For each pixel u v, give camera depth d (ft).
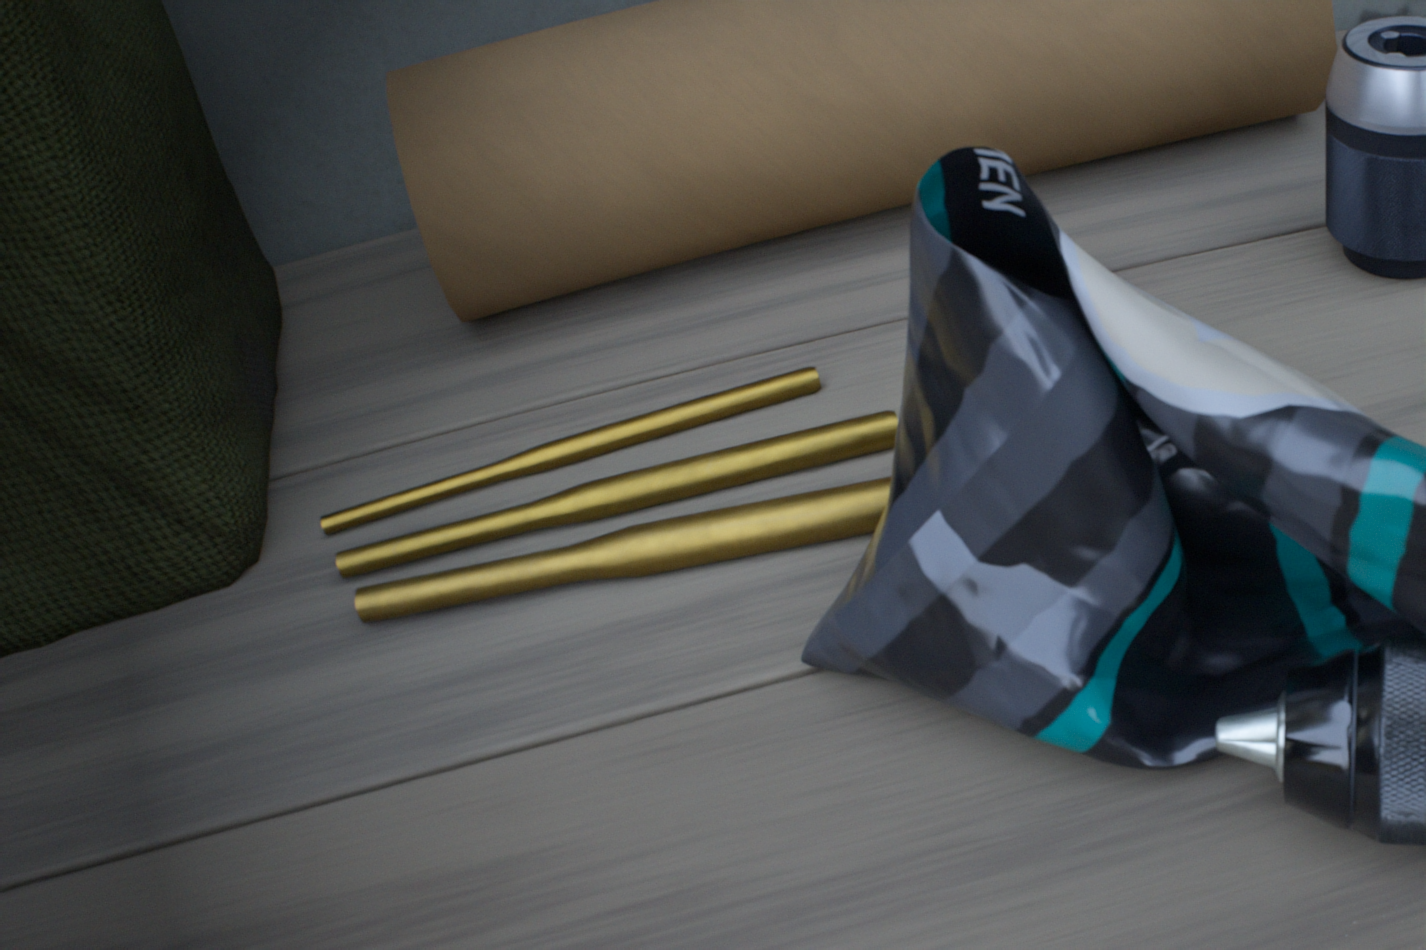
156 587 1.437
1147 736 1.226
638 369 1.692
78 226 1.230
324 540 1.517
